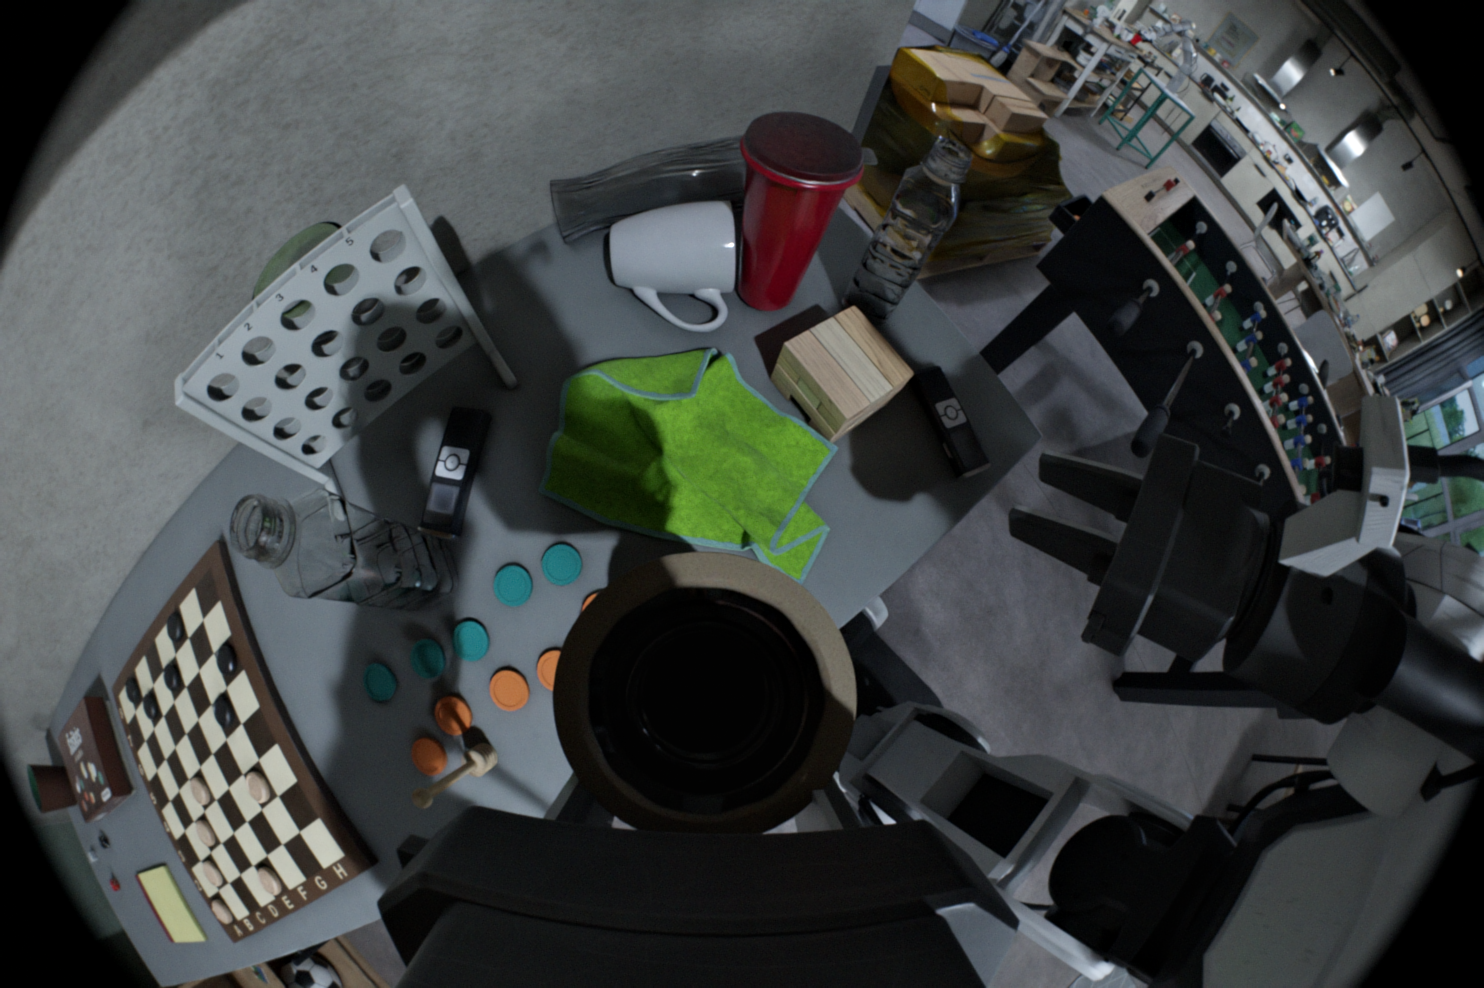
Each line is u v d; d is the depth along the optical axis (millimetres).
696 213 341
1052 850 1119
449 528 318
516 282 397
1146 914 171
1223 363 577
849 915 53
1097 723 1261
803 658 124
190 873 153
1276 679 105
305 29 110
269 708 248
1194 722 1309
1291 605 99
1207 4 1725
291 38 107
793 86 427
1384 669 54
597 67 290
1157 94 3094
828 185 259
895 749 589
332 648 288
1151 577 150
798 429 381
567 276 405
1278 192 2483
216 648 247
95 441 147
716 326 392
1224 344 564
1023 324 968
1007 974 961
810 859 66
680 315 407
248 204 176
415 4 150
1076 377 1637
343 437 299
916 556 377
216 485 296
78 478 138
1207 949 99
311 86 148
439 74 212
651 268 354
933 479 398
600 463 339
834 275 444
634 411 367
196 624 246
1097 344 1723
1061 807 349
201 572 260
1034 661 1293
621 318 399
